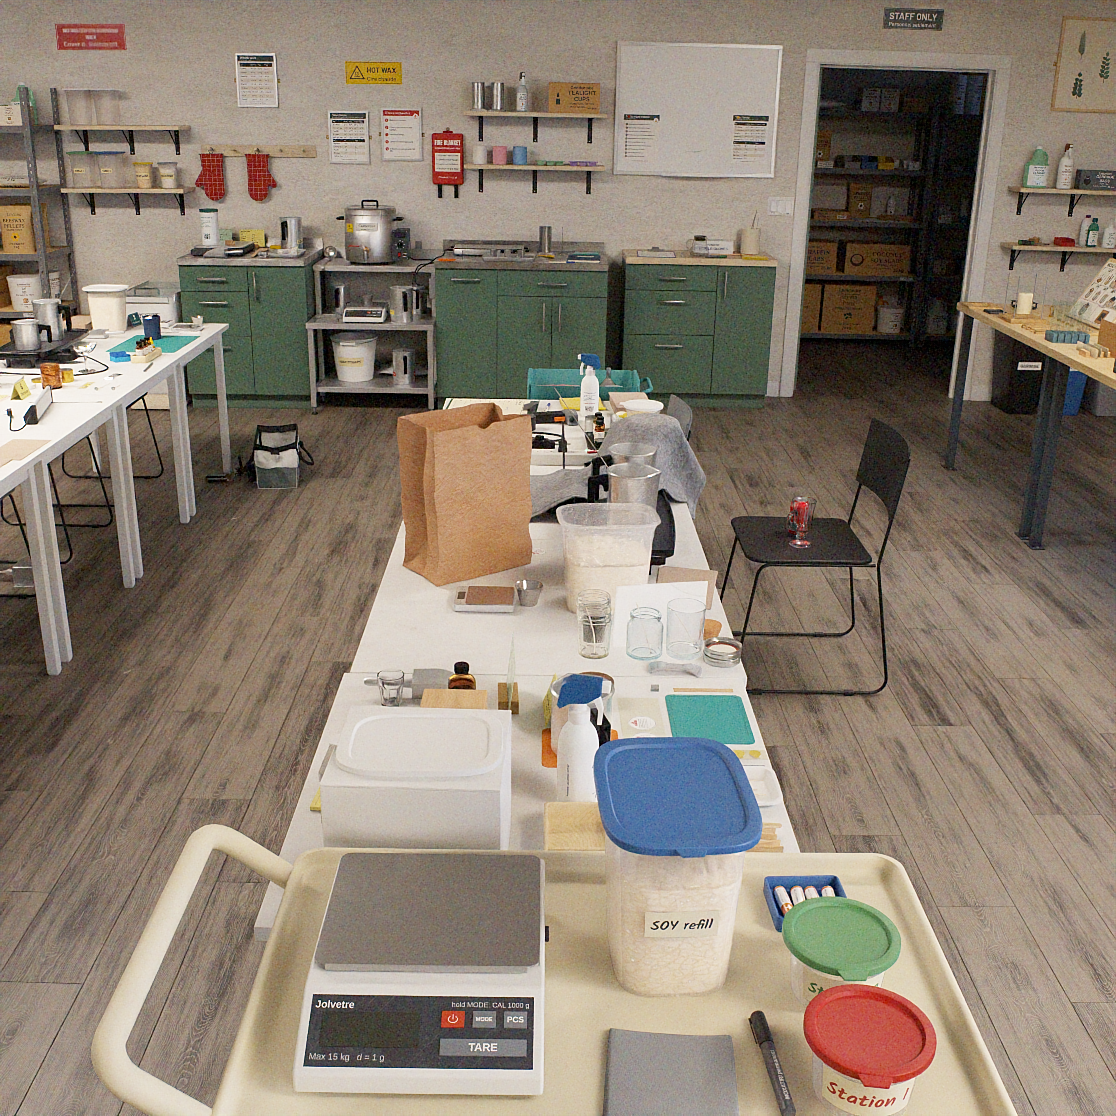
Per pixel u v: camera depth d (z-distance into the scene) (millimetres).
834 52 7073
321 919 1369
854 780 3340
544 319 6972
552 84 6948
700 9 6998
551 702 2090
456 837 1536
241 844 1404
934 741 3554
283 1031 1200
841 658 4086
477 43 7055
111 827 3052
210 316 6992
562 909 1395
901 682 3921
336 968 1181
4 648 4032
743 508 5603
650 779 1284
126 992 1119
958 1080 1152
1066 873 2937
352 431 6782
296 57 7073
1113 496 5897
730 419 7204
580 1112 1109
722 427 7019
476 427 2602
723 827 1200
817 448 6629
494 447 2645
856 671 3993
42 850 2949
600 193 7362
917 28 7034
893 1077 1056
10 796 3175
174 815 3111
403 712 1679
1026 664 4064
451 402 4294
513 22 7016
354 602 4467
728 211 7404
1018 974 2585
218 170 7229
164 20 6993
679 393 7452
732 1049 1178
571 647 2381
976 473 6227
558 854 1463
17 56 7052
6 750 3402
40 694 3726
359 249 7082
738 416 7279
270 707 3680
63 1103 2196
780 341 7689
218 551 4947
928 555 5054
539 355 7088
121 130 7207
